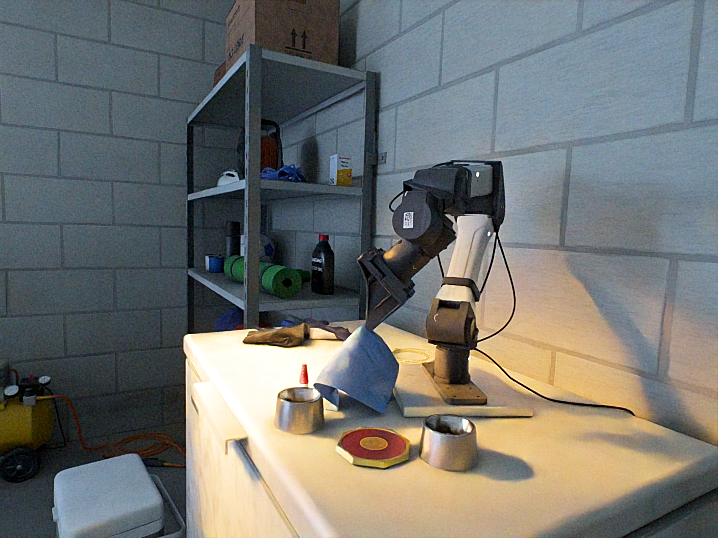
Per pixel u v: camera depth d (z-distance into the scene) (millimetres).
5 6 2050
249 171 1424
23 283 2186
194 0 2427
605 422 735
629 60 862
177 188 2480
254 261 1461
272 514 599
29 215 2171
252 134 1417
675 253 801
